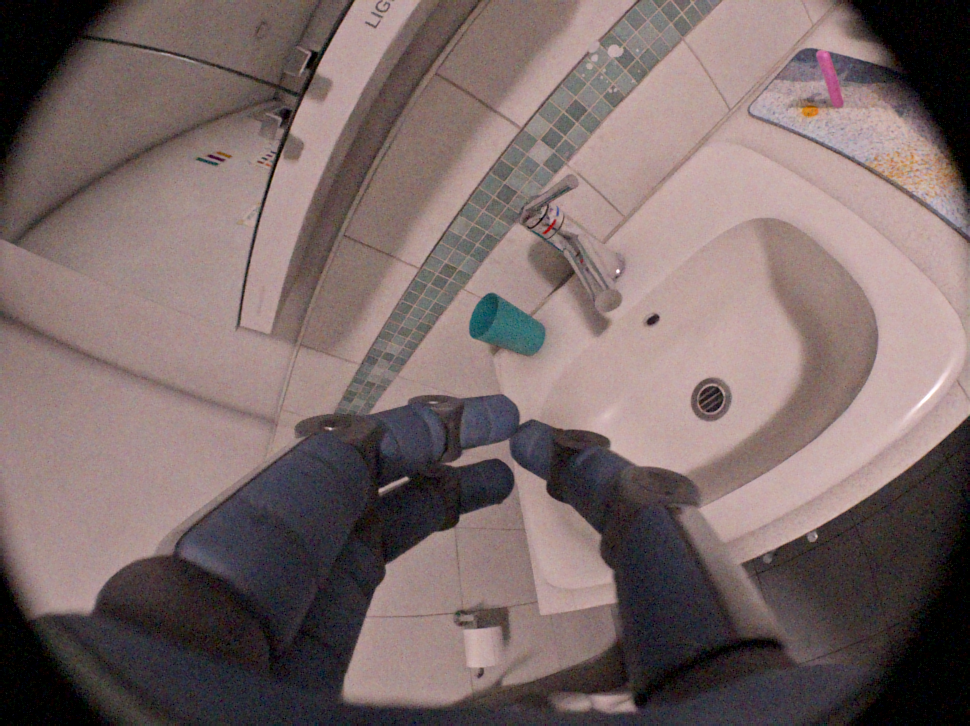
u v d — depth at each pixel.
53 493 0.302
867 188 0.159
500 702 0.608
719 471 0.336
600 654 0.856
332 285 0.496
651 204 0.392
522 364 0.534
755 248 0.298
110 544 0.355
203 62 0.148
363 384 0.694
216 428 0.669
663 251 0.360
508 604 0.833
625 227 0.425
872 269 0.149
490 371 0.708
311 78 0.194
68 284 0.348
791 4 0.155
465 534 0.916
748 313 0.355
